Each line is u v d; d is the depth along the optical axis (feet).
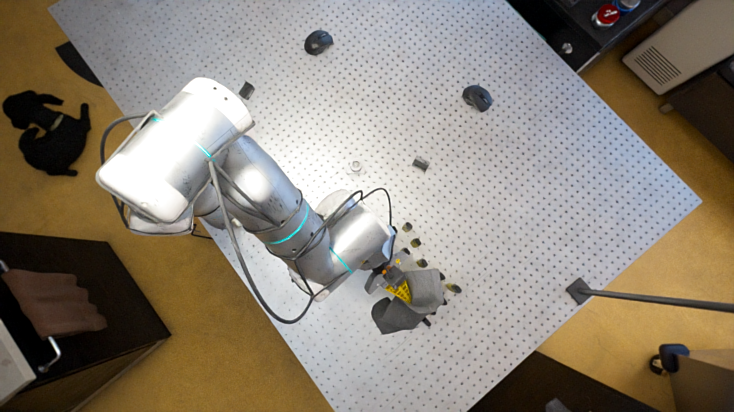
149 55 4.221
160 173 1.397
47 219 6.713
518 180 3.960
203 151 1.501
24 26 7.440
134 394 6.167
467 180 3.958
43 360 3.993
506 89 4.160
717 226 6.735
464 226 3.864
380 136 4.049
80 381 4.741
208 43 4.253
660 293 6.507
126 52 4.227
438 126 4.073
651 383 6.231
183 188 1.466
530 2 4.730
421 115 4.097
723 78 5.848
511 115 4.101
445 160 3.999
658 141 7.037
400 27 4.303
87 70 7.226
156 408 6.127
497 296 3.730
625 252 3.819
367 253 2.480
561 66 4.215
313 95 4.138
